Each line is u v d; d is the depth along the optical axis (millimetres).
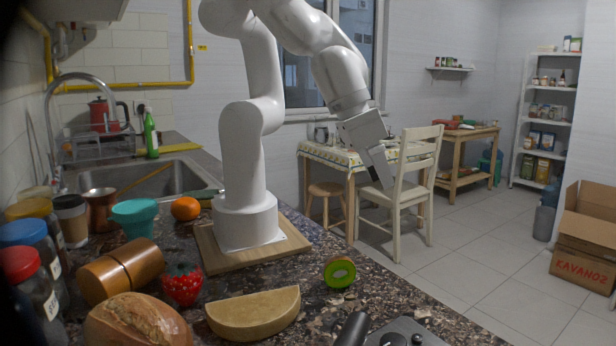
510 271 2204
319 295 528
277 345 420
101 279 427
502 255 2413
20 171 705
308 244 663
